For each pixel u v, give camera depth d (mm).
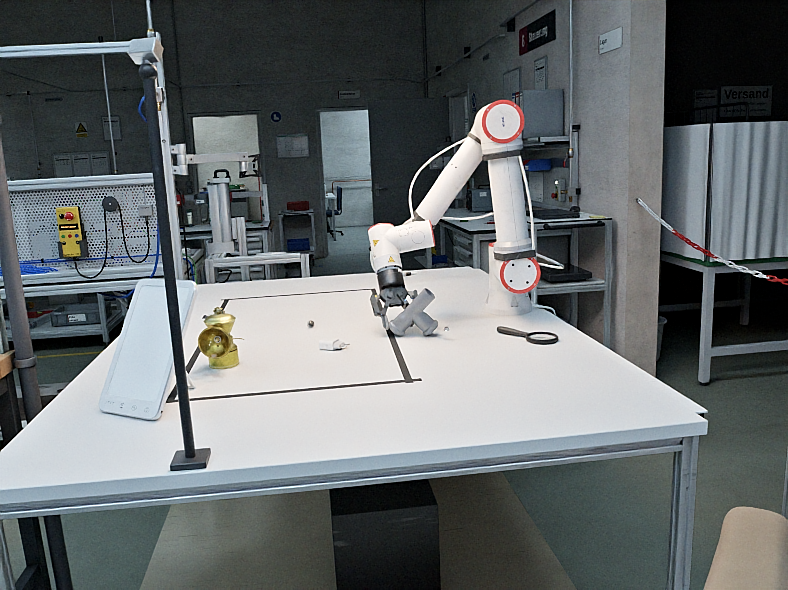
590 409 1307
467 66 7100
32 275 3113
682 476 1252
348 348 1804
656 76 3676
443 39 8130
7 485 1092
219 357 1638
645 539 2438
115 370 1429
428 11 8889
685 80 5755
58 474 1126
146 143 9127
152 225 3180
